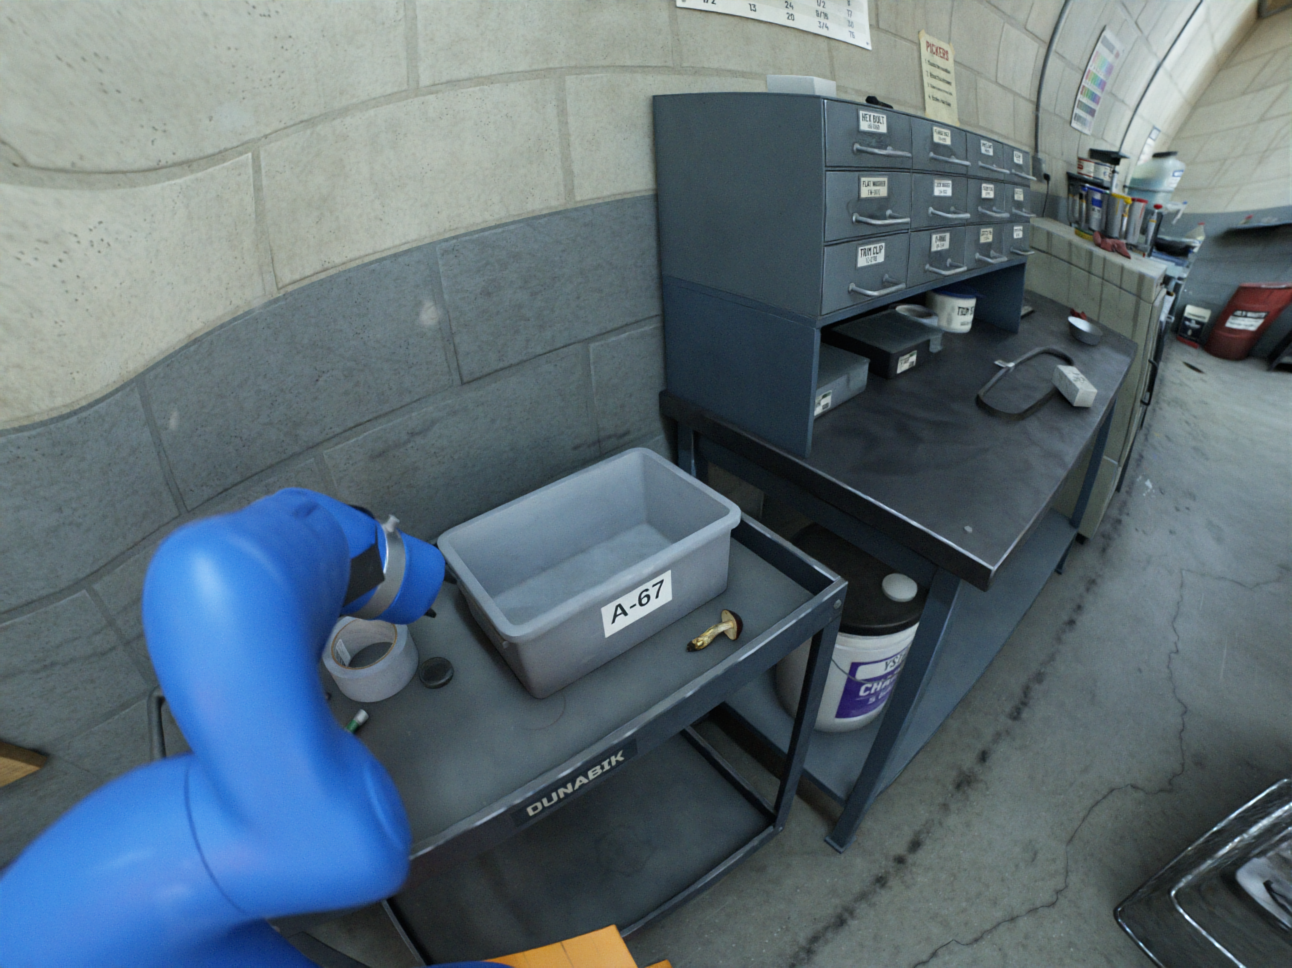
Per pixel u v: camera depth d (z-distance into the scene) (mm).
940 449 837
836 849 1204
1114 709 1345
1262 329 3594
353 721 604
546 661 615
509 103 629
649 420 1042
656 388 1019
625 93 715
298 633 186
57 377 409
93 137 361
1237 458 2385
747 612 732
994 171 860
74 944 135
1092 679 1457
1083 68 1697
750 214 710
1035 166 1668
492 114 625
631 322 922
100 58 350
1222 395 3120
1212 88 3532
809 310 711
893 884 1112
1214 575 1681
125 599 552
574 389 914
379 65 489
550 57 620
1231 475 2246
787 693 1274
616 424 998
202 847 150
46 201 361
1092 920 891
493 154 658
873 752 981
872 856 1182
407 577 437
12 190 352
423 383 752
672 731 607
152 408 508
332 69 454
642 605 668
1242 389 3216
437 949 894
